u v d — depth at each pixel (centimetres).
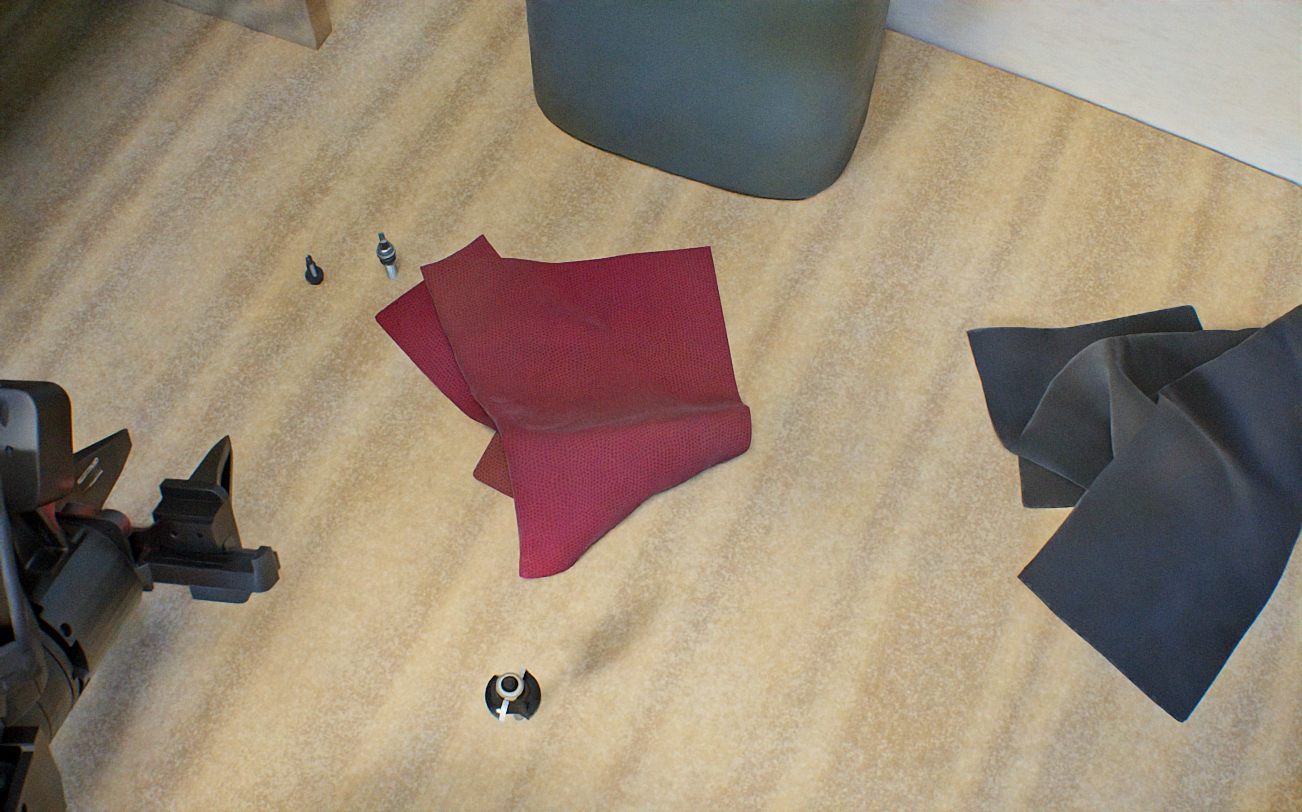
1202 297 82.1
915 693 71.2
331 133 86.5
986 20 86.9
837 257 82.8
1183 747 69.9
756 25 71.1
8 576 44.1
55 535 53.6
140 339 79.8
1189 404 77.8
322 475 76.2
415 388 78.6
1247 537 73.7
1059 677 71.6
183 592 73.0
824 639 72.4
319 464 76.5
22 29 90.8
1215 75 82.1
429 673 71.3
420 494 75.8
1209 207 85.1
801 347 80.1
